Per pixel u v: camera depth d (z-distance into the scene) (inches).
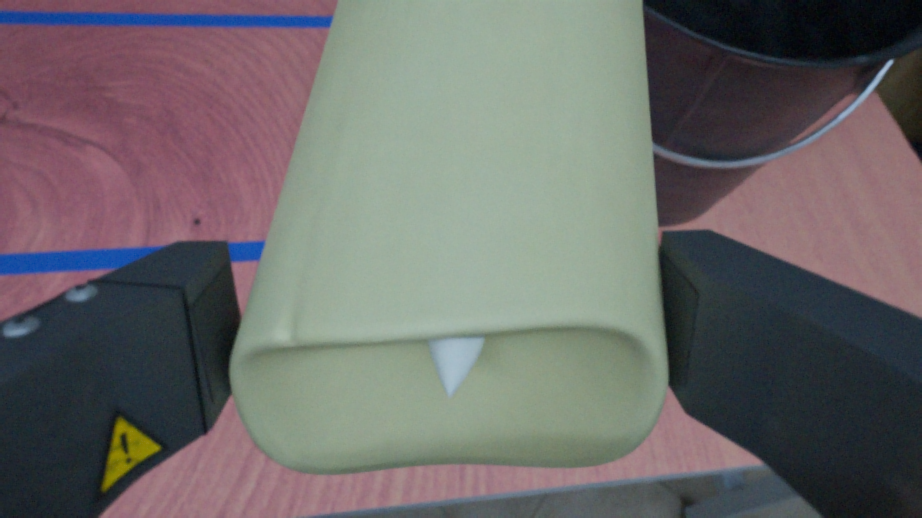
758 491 39.34
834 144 28.65
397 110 3.81
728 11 25.17
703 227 25.35
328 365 4.73
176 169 24.23
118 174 23.83
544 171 3.59
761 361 3.39
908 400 2.62
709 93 17.19
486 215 3.35
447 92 3.80
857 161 28.21
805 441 3.20
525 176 3.53
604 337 4.15
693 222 25.43
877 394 2.76
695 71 16.68
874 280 24.80
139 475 3.45
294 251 3.61
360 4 4.72
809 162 27.88
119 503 17.92
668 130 19.06
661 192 22.32
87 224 22.56
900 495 2.70
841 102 30.22
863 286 24.59
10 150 23.91
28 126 24.59
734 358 3.53
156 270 3.71
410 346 5.14
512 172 3.52
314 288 3.32
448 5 4.22
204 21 28.73
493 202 3.40
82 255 21.89
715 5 25.30
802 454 3.23
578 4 4.47
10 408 2.66
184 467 18.58
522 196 3.46
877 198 27.14
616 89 4.34
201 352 3.70
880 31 19.46
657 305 3.91
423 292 3.10
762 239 25.32
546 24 4.22
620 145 4.11
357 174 3.64
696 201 23.09
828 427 3.04
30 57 26.48
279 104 26.54
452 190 3.42
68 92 25.70
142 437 3.41
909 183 27.80
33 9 27.99
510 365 5.18
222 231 22.97
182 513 17.94
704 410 3.81
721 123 18.23
